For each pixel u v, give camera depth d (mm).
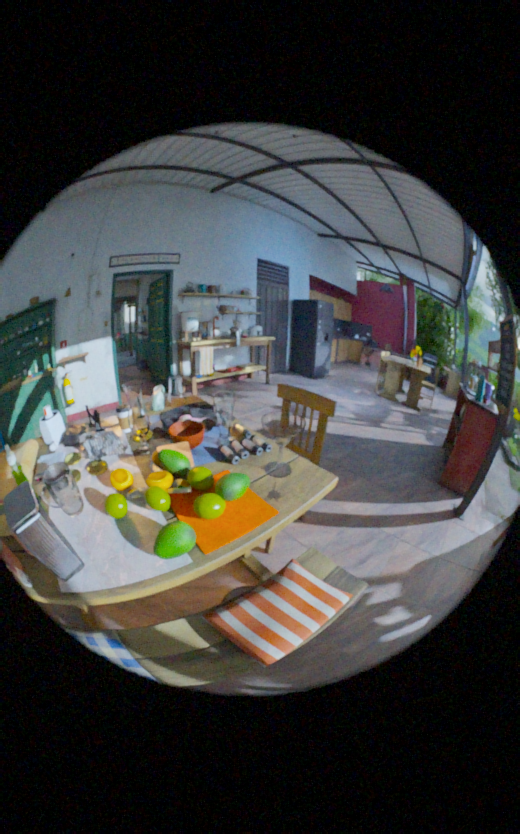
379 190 964
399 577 677
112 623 385
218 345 3189
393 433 2359
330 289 6257
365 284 6034
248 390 3746
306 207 2695
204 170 1380
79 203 861
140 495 474
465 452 1089
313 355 4429
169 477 525
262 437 803
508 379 427
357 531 1133
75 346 2180
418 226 1303
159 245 2380
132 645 176
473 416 995
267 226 3365
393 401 3489
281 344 4843
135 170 833
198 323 3325
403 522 1095
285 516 461
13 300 981
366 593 664
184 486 536
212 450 715
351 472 1735
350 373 5381
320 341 4257
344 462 1880
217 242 2947
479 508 784
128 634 221
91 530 341
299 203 2550
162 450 556
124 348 9621
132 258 2207
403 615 371
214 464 647
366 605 581
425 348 5970
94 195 957
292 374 4884
